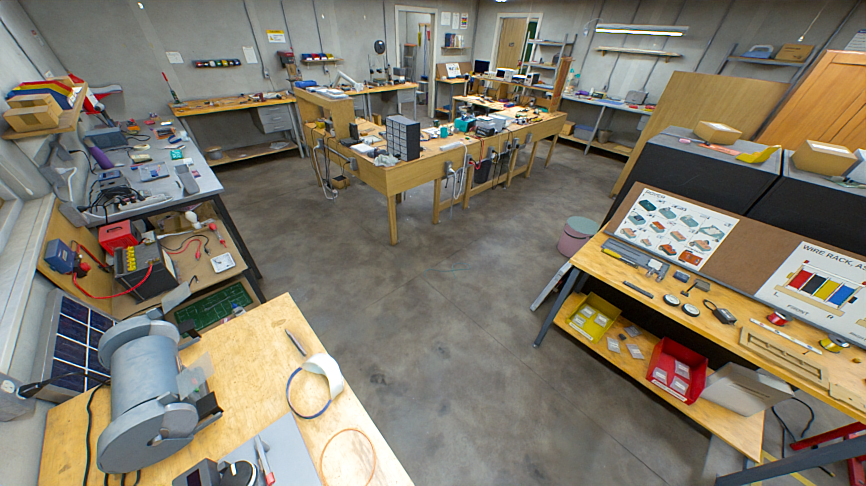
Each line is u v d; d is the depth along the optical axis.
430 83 6.317
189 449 0.708
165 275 1.351
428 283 2.440
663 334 1.882
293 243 2.804
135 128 2.685
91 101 2.794
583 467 1.440
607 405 1.686
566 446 1.512
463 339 2.012
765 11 3.427
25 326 0.844
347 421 0.773
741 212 1.351
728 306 1.232
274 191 3.633
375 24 4.836
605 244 1.559
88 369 0.919
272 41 3.991
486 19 6.064
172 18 3.253
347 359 1.861
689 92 2.811
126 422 0.546
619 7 4.411
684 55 4.105
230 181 3.812
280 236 2.886
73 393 0.817
